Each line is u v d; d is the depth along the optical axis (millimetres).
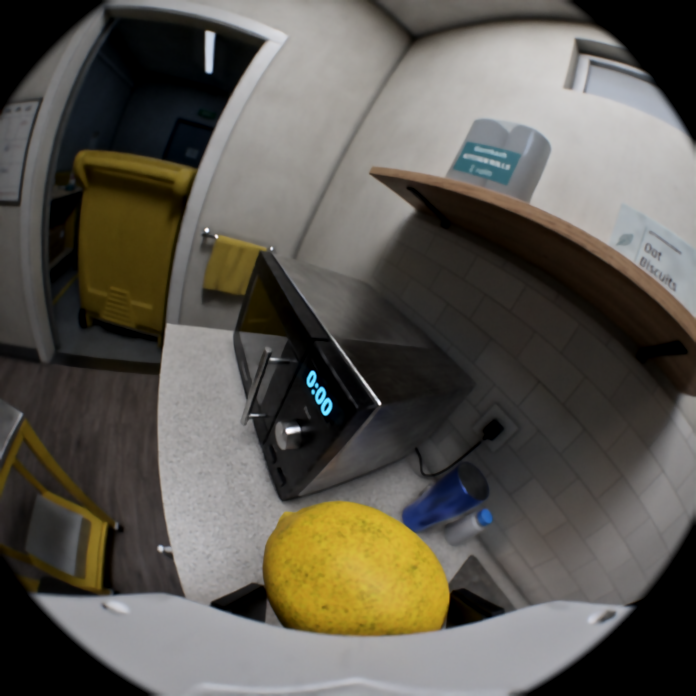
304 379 296
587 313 301
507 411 418
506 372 434
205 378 478
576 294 321
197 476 298
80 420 731
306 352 305
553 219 212
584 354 297
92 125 1067
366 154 904
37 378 639
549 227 218
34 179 295
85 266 929
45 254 583
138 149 2112
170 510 228
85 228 819
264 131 821
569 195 310
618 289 167
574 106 216
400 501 427
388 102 805
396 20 526
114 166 656
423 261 640
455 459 494
